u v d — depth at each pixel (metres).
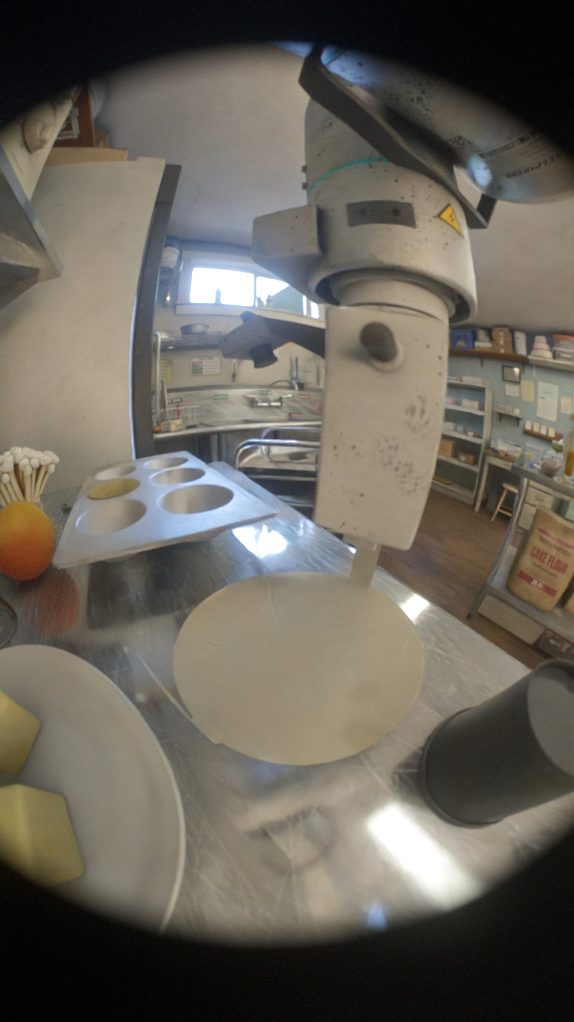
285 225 0.064
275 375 1.796
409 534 0.078
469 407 2.247
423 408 0.061
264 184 0.526
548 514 0.595
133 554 0.194
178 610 0.145
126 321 0.372
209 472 0.310
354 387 0.070
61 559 0.125
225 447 1.270
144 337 0.408
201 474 0.323
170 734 0.064
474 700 0.060
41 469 0.258
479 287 1.013
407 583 1.376
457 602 1.116
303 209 0.055
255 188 0.558
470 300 0.057
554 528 0.551
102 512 0.216
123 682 0.085
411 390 0.061
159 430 1.247
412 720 0.064
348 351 0.066
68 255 0.215
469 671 0.078
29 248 0.091
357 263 0.063
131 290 0.343
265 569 0.191
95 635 0.110
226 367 1.610
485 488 2.502
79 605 0.130
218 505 0.264
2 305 0.140
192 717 0.075
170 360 1.413
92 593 0.145
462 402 2.557
